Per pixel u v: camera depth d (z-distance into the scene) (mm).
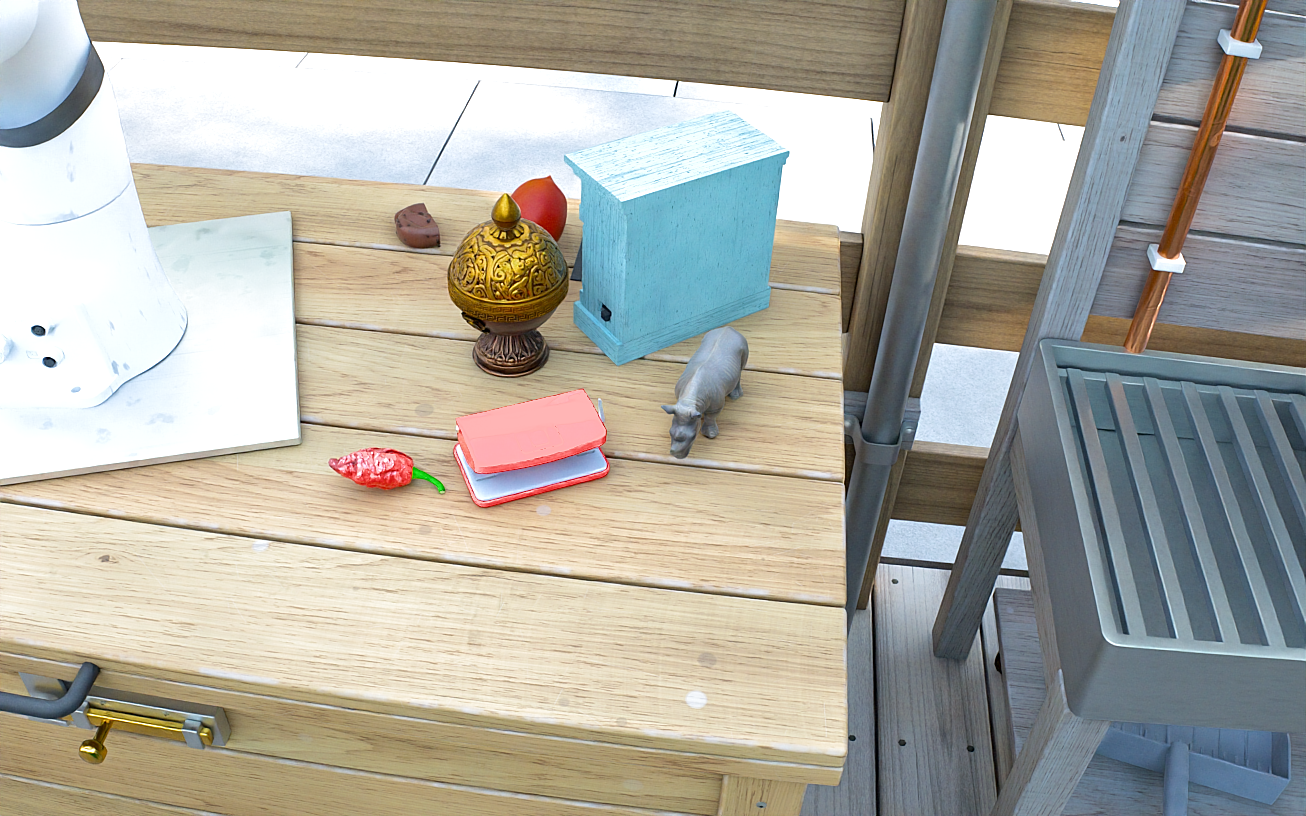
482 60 1129
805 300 1037
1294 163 1020
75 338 849
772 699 714
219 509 804
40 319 828
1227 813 1161
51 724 824
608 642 741
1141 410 1163
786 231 1121
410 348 953
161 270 914
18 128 726
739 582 785
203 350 920
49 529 777
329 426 885
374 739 781
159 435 843
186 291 979
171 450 832
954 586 1413
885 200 1150
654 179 879
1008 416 1240
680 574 788
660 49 1106
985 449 1410
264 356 919
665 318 953
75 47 729
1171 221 1050
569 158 896
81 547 767
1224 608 920
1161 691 891
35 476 807
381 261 1045
